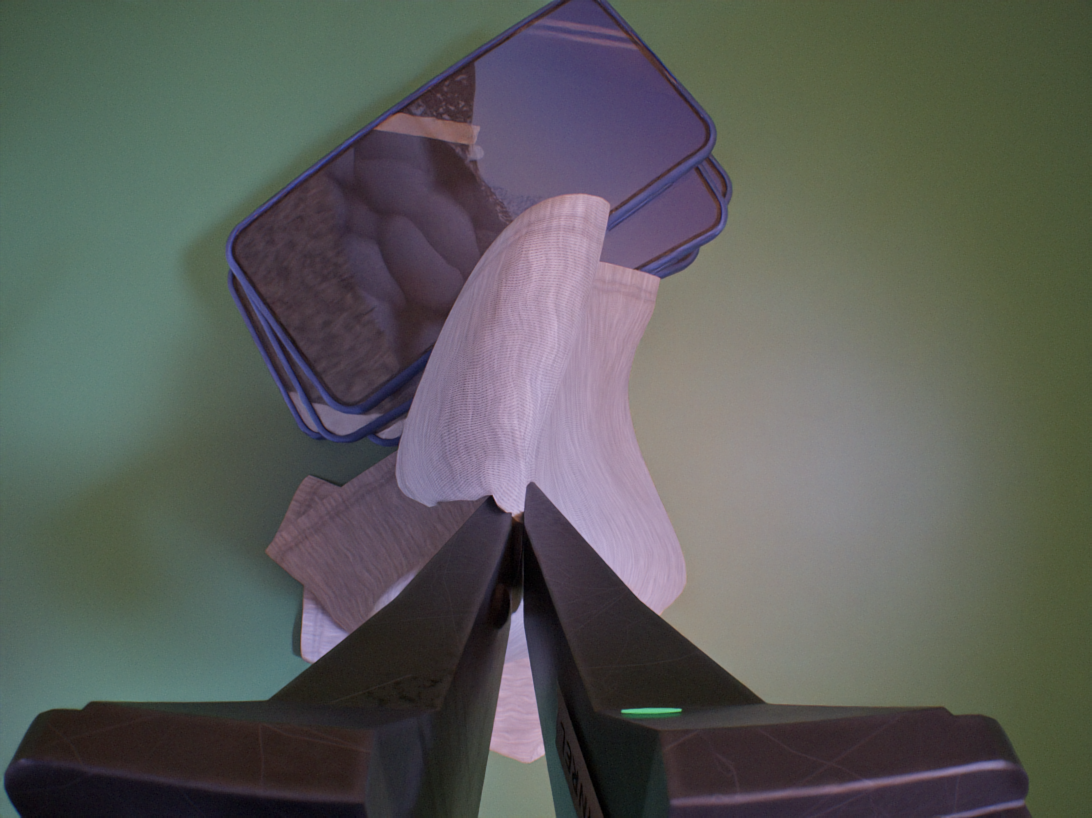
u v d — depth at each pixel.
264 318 0.243
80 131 0.279
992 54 0.300
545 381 0.125
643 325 0.243
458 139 0.238
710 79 0.292
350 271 0.236
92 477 0.277
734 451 0.290
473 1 0.288
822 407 0.292
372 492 0.275
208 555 0.280
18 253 0.277
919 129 0.297
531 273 0.129
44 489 0.276
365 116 0.285
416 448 0.135
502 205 0.238
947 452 0.295
